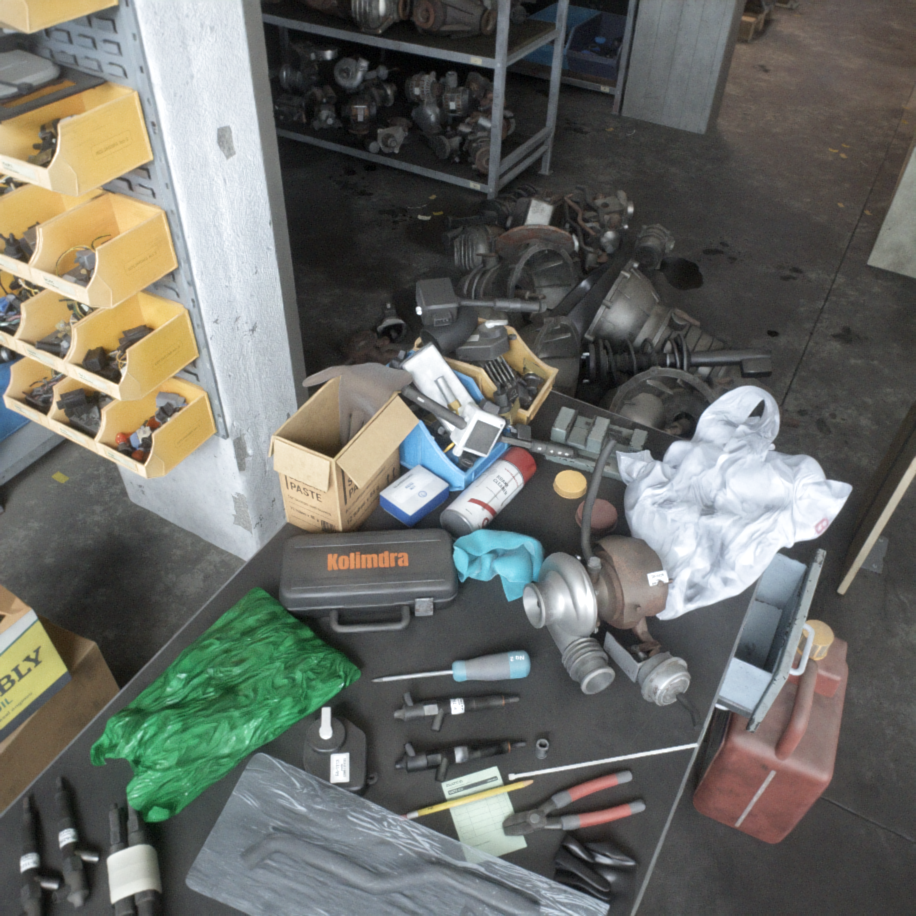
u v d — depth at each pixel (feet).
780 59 17.970
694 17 13.470
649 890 5.303
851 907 5.247
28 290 5.404
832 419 8.875
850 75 17.381
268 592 3.959
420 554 3.918
